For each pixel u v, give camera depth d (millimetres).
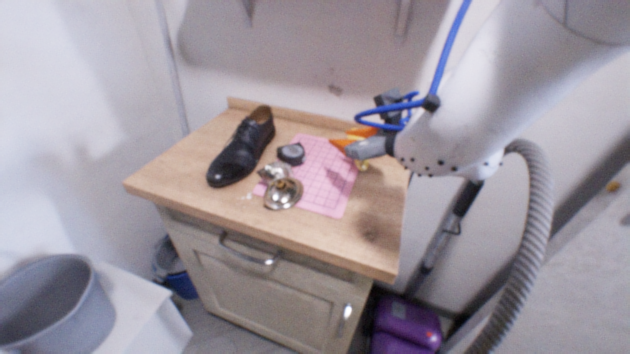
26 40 671
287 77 831
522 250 429
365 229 547
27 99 701
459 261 1041
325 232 538
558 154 690
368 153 462
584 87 591
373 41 685
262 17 749
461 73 211
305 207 585
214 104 1004
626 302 681
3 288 703
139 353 881
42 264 760
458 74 213
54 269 783
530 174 459
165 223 754
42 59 709
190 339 1170
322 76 789
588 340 816
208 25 821
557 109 633
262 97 909
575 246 614
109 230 1022
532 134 684
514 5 174
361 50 709
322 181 656
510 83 192
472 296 1136
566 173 711
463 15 220
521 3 168
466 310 1207
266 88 882
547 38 163
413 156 293
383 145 458
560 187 738
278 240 541
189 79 975
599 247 599
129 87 956
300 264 635
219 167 629
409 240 1069
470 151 235
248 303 903
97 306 745
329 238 527
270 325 957
